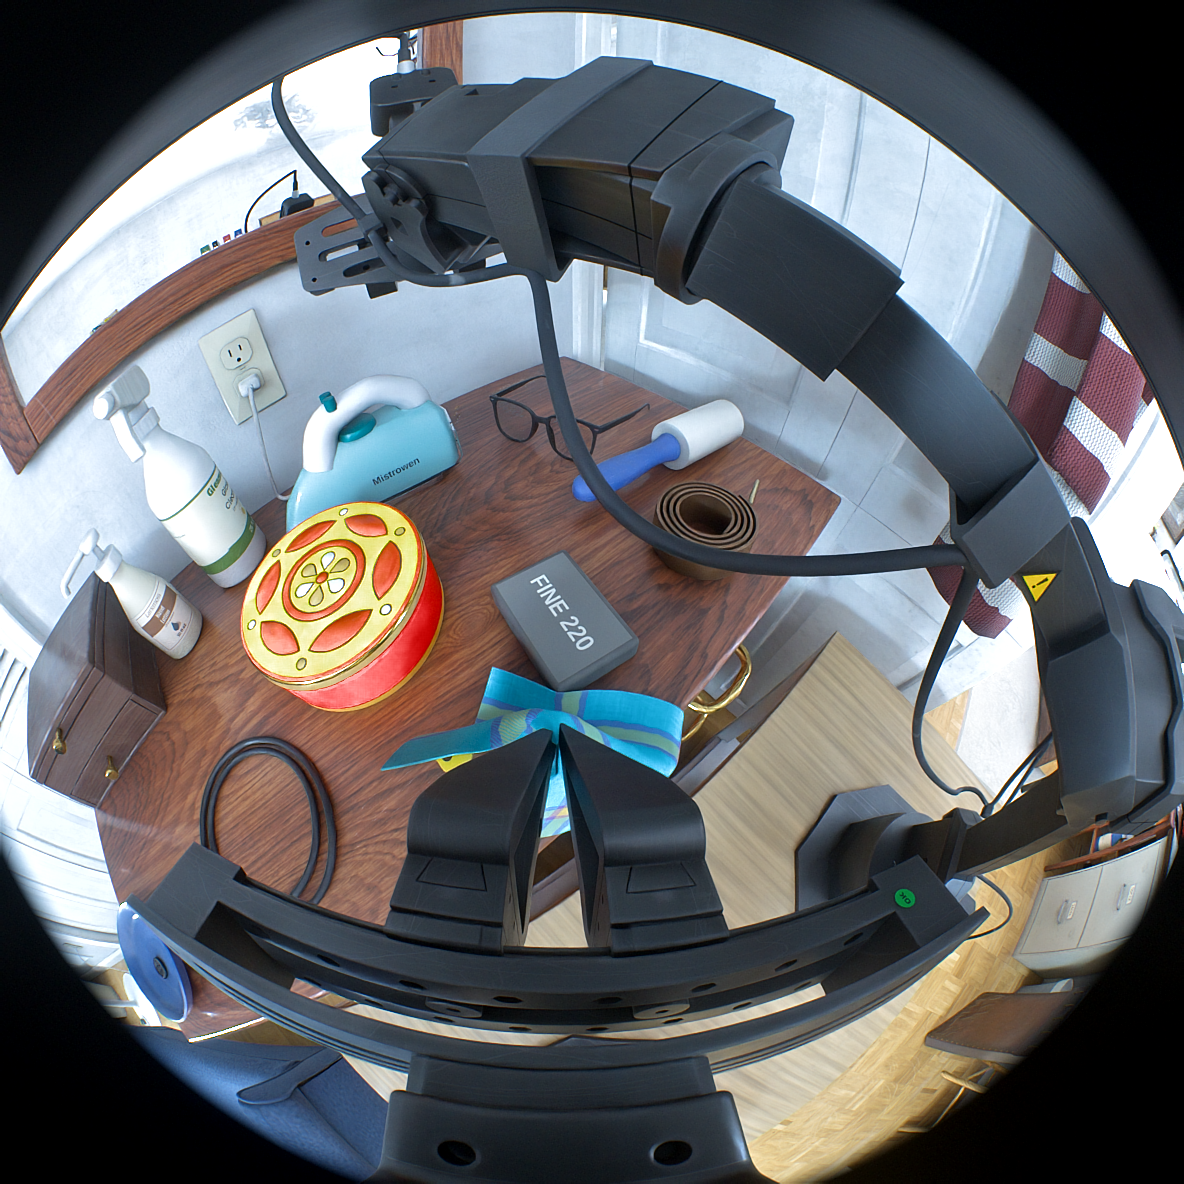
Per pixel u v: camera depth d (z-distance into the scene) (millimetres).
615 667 253
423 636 245
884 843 248
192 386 225
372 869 168
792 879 299
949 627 73
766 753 391
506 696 236
